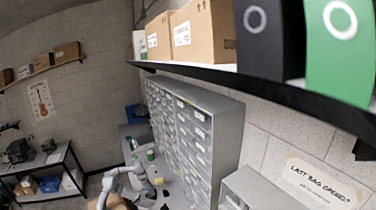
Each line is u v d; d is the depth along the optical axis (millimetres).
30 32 1098
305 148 308
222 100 530
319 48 70
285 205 329
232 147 527
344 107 63
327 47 63
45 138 1679
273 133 408
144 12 1246
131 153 1602
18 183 1211
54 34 1368
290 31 96
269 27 100
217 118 442
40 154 1472
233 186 451
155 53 538
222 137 480
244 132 530
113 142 2363
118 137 2386
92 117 2069
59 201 1544
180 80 916
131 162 1456
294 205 316
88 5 1494
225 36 227
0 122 1039
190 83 821
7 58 938
